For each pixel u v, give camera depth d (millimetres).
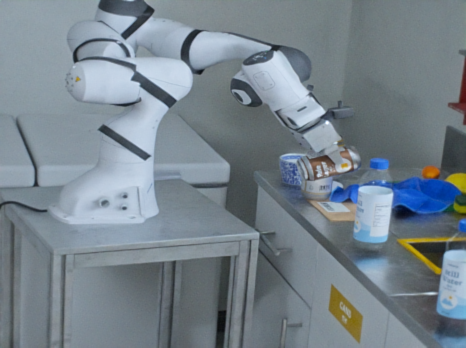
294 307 2669
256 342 2962
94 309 3017
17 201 2596
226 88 3648
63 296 2354
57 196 2649
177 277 2886
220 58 2695
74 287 2983
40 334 3005
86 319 3021
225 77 3635
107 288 3005
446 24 3022
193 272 3047
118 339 3061
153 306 3053
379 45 3449
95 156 2968
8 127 3220
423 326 1990
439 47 3064
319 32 3658
